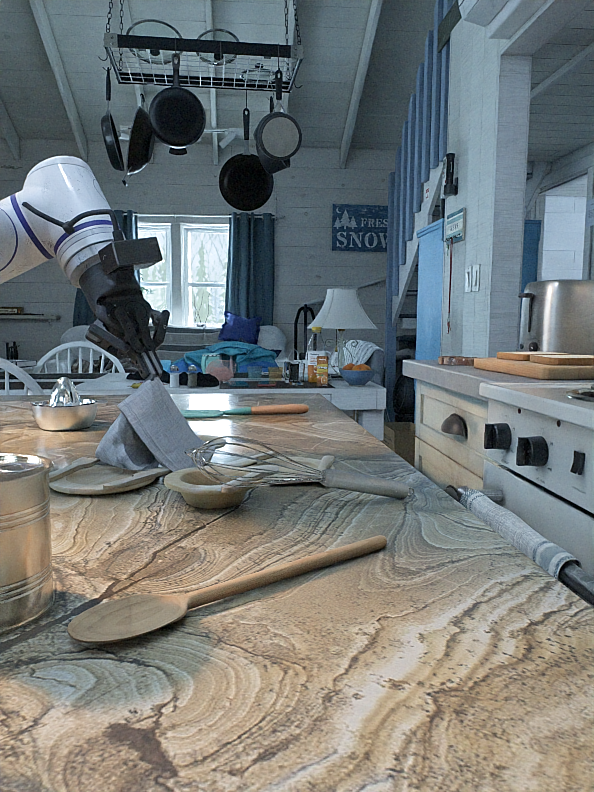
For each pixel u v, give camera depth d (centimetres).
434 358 334.9
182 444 86.5
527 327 149.4
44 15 490.9
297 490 79.4
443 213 332.8
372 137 637.5
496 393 93.1
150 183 637.3
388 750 31.3
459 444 130.2
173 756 30.8
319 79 567.1
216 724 33.2
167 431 85.3
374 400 249.6
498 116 250.7
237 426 127.7
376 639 42.2
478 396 109.6
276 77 262.1
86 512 69.9
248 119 303.0
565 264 686.2
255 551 58.3
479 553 58.0
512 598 48.6
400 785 28.9
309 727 33.0
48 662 39.2
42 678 37.4
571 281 140.6
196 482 76.6
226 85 298.7
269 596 48.7
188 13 501.4
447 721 33.6
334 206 654.1
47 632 43.0
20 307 629.6
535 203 481.3
